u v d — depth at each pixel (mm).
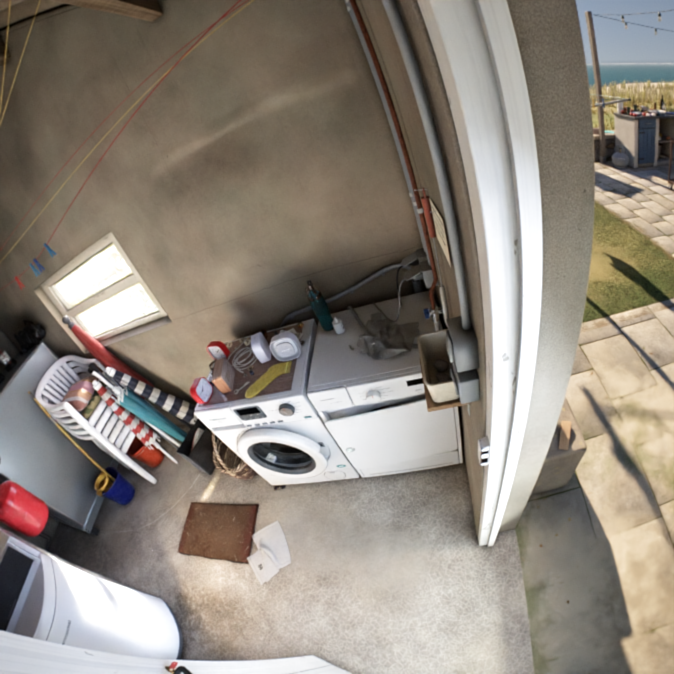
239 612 1358
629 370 1586
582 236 372
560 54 226
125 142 1172
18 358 2048
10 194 1283
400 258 1530
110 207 1394
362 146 1198
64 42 793
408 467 1695
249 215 1430
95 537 1983
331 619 1235
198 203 1392
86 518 1969
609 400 1527
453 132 315
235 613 1356
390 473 1753
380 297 1687
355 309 1638
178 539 1830
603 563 949
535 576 1066
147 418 2144
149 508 2103
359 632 1148
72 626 751
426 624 1089
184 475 2271
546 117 280
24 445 1657
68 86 942
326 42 919
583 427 1499
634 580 814
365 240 1483
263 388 1417
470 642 953
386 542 1483
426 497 1602
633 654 594
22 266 1645
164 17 807
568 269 409
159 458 2437
